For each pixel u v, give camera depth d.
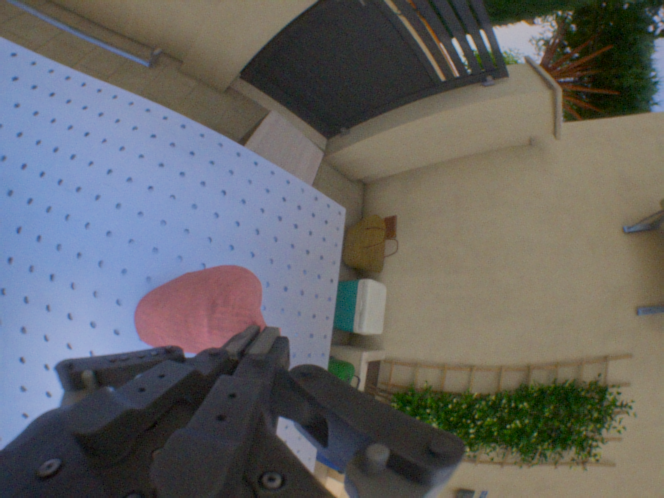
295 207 0.567
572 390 0.532
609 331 0.491
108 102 0.199
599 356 0.500
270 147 0.944
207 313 0.151
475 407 0.926
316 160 1.165
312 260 0.594
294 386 0.063
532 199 1.103
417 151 1.550
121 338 0.242
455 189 1.573
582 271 0.746
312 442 0.056
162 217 0.326
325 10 0.673
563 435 0.444
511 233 1.193
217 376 0.064
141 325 0.224
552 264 0.931
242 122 1.258
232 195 0.440
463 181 1.536
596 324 0.584
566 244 0.869
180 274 0.347
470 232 1.418
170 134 0.327
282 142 0.999
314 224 0.611
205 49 0.754
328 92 1.324
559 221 0.927
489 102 0.906
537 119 0.822
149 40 0.578
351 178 2.055
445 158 1.662
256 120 1.342
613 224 0.570
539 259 1.010
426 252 1.626
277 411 0.065
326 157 1.805
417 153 1.572
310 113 1.532
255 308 0.129
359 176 2.007
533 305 0.975
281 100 1.408
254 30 0.693
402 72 1.056
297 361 0.521
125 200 0.268
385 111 1.415
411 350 1.475
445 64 0.894
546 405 0.609
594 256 0.684
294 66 1.108
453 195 1.576
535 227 1.065
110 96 0.199
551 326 0.841
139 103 0.258
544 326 0.879
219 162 0.417
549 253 0.960
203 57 0.810
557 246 0.921
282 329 0.503
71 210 0.180
